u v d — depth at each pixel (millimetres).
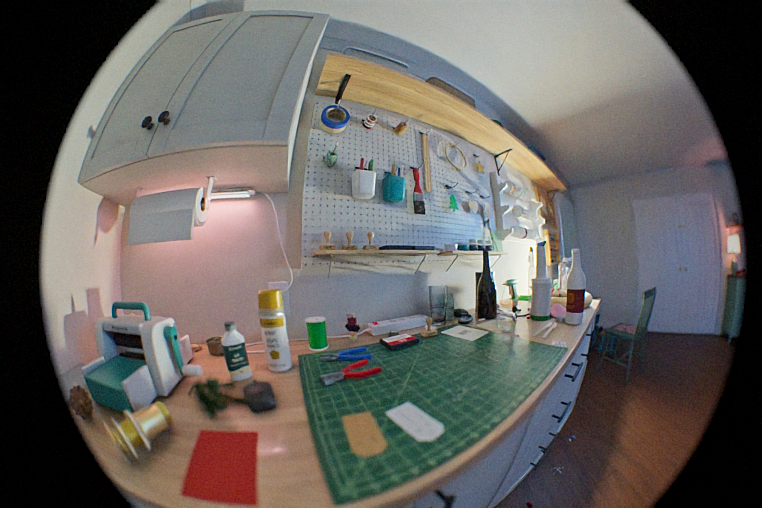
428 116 869
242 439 167
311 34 330
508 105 1144
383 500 115
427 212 879
